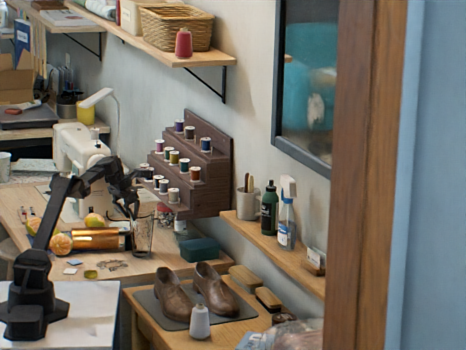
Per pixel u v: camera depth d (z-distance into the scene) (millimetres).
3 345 3050
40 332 3120
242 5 3627
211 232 4041
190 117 4093
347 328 2110
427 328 2052
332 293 2153
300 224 3377
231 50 3738
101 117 5162
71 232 3866
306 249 3319
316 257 3133
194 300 3478
